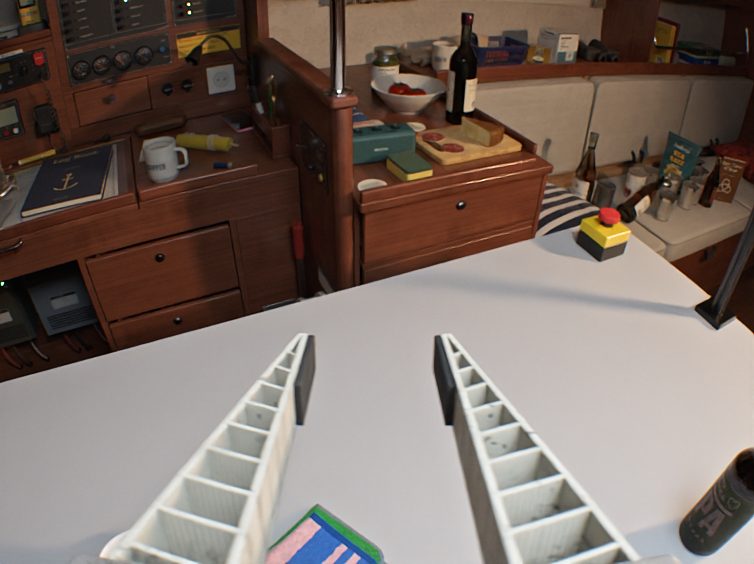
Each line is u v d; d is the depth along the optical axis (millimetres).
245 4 1392
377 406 664
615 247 913
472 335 769
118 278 1209
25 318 1359
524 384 694
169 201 1159
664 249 1689
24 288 1389
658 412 647
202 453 95
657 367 713
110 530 502
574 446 612
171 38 1365
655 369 710
